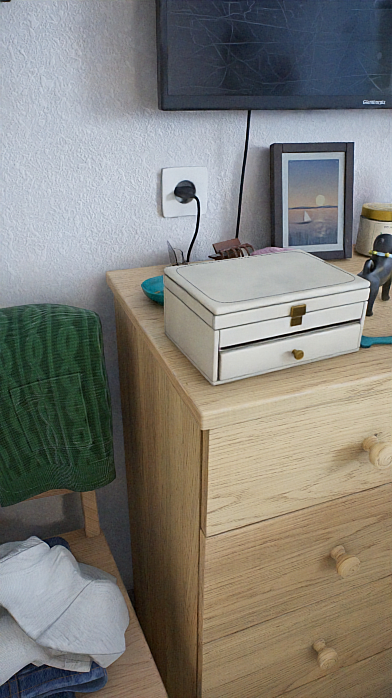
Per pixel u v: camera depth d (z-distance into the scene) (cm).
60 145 77.6
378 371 57.6
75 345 75.8
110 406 80.8
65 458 81.7
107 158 80.9
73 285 88.1
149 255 90.7
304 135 91.2
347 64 78.8
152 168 84.1
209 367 54.1
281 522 63.9
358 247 96.0
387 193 103.2
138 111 79.5
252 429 54.9
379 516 71.3
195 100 73.1
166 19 67.3
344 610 79.6
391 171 101.2
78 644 62.1
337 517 67.8
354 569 68.7
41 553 68.2
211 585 64.5
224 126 85.3
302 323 55.9
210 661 72.2
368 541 73.2
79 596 66.1
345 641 84.3
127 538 120.2
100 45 73.7
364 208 92.8
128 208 85.6
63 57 72.7
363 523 70.7
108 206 84.3
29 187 78.7
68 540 94.5
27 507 105.6
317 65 77.2
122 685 72.0
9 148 75.3
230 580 65.5
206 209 90.7
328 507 66.1
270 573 68.0
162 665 103.4
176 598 80.2
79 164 79.8
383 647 90.5
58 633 62.0
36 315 76.6
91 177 81.3
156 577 93.9
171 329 62.6
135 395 85.3
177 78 70.9
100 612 65.8
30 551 67.4
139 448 89.4
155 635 105.7
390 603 84.1
